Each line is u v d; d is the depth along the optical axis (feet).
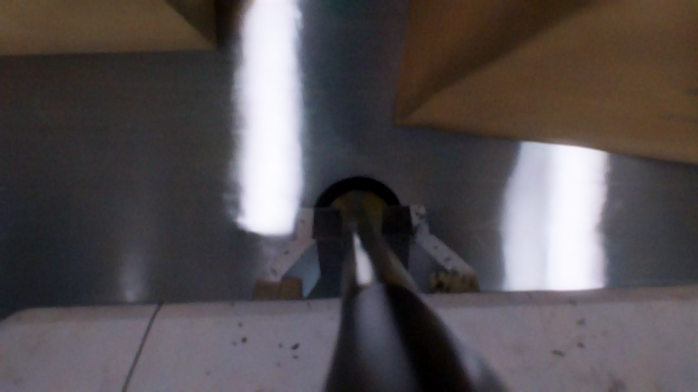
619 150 0.652
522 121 0.470
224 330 0.415
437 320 0.208
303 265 0.526
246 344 0.405
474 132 0.654
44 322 0.427
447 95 0.373
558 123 0.451
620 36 0.175
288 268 0.500
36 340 0.414
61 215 0.690
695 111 0.309
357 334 0.199
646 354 0.387
